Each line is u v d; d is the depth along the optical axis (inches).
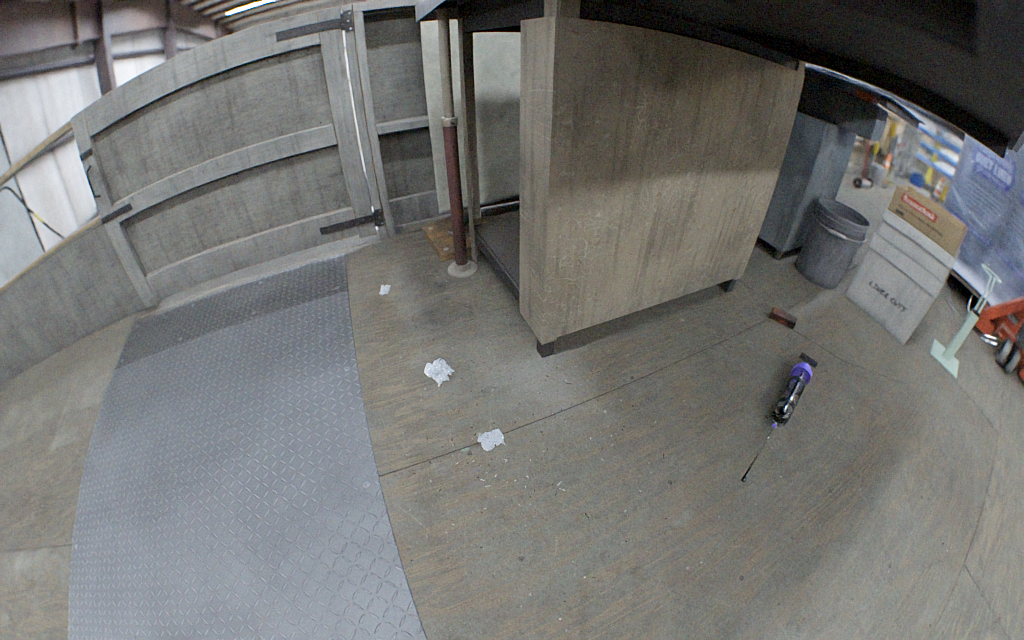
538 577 26.69
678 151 33.31
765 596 23.62
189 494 28.28
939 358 43.80
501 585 26.14
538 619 24.07
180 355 43.35
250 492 29.94
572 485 33.06
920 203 37.96
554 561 27.72
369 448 35.15
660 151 32.46
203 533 25.58
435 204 71.36
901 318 46.42
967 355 44.24
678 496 31.80
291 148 49.61
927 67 11.37
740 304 54.00
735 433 36.74
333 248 65.54
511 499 31.99
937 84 13.43
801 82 33.43
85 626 11.53
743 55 28.37
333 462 33.62
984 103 9.00
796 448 34.67
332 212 60.19
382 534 28.68
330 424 36.97
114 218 37.90
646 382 42.44
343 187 58.95
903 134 147.50
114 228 38.83
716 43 26.98
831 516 28.11
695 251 44.62
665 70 26.92
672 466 34.23
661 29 24.53
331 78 45.81
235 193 49.91
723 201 40.96
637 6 32.53
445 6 32.93
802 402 39.40
